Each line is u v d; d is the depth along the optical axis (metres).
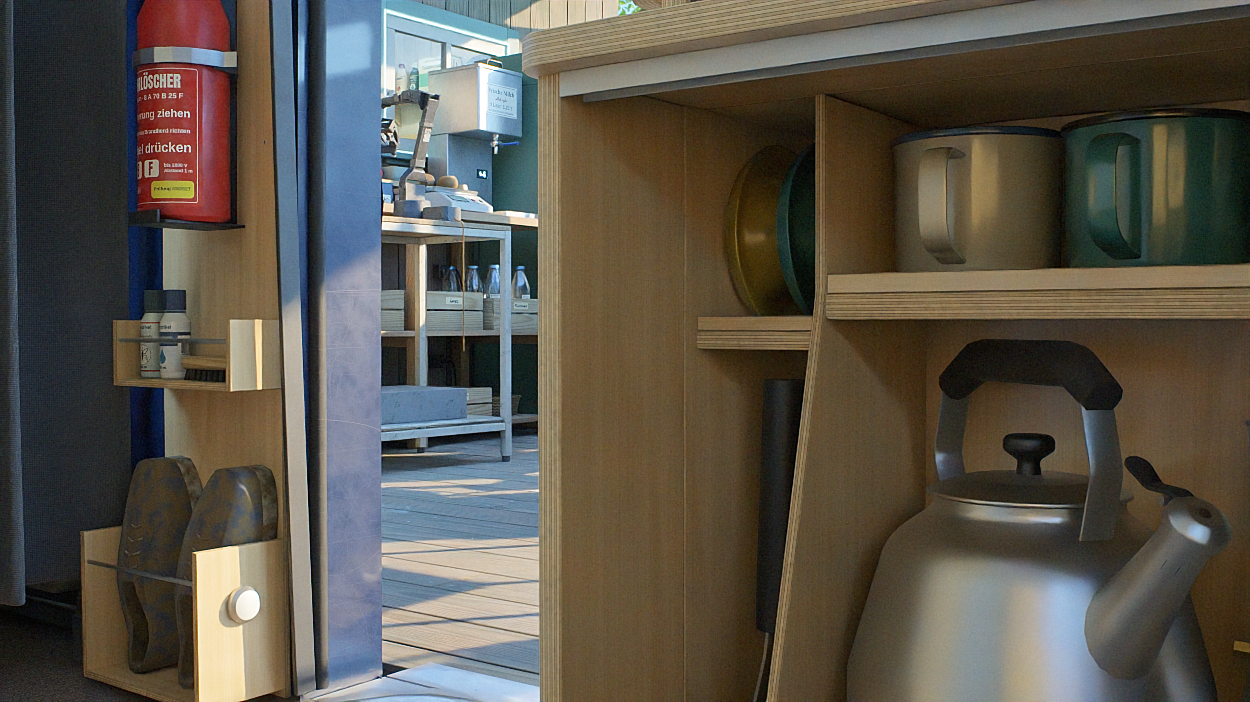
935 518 0.565
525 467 3.982
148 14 1.453
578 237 0.554
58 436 1.561
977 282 0.546
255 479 1.490
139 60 1.455
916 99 0.605
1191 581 0.471
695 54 0.498
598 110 0.565
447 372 5.538
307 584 1.494
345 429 1.554
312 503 1.505
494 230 4.085
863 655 0.566
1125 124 0.544
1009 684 0.505
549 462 0.550
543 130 0.548
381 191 1.600
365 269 1.578
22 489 1.546
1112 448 0.520
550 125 0.546
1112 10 0.402
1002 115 0.650
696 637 0.640
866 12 0.436
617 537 0.582
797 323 0.600
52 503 1.563
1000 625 0.512
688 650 0.633
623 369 0.584
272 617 1.495
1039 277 0.530
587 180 0.559
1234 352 0.601
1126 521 0.546
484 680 1.589
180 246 1.621
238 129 1.543
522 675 1.619
